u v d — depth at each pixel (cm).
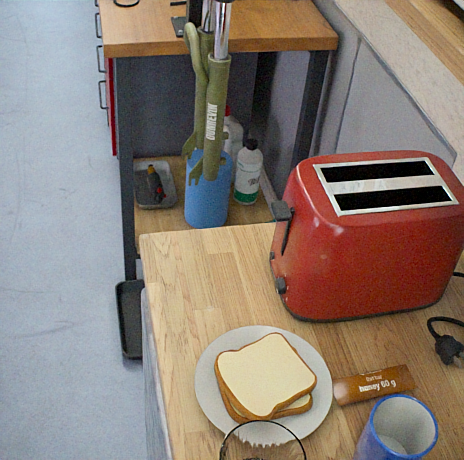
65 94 298.6
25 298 204.2
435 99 117.8
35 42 338.1
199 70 128.8
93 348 191.1
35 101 293.0
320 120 181.5
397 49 131.0
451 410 77.8
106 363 187.2
